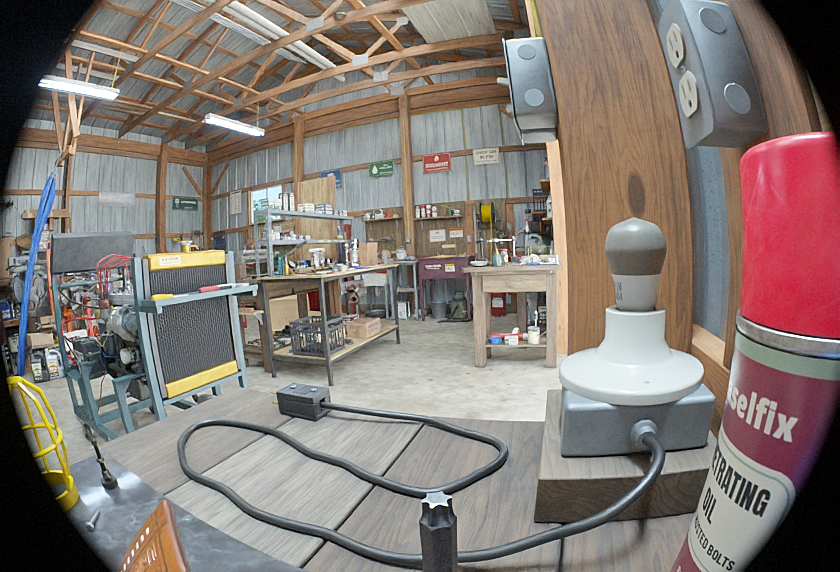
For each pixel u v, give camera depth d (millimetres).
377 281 5793
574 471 196
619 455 203
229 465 270
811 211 51
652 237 215
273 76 6316
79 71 2750
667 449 191
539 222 5001
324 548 182
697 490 163
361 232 6473
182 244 1352
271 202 3039
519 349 3719
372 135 6266
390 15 4509
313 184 4411
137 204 5843
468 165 5805
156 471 236
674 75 209
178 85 4300
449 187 5950
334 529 204
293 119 6471
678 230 329
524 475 258
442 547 92
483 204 5732
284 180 6871
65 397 2046
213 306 1505
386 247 6293
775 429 58
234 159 7333
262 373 3230
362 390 2819
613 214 351
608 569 142
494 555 156
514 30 4022
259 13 4527
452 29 4054
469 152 5742
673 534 152
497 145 5636
